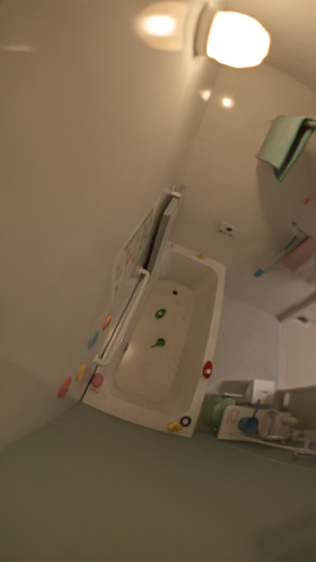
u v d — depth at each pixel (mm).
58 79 64
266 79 448
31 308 175
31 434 238
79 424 462
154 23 65
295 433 730
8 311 136
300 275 1285
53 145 106
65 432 344
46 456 188
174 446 554
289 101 489
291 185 891
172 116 327
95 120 130
